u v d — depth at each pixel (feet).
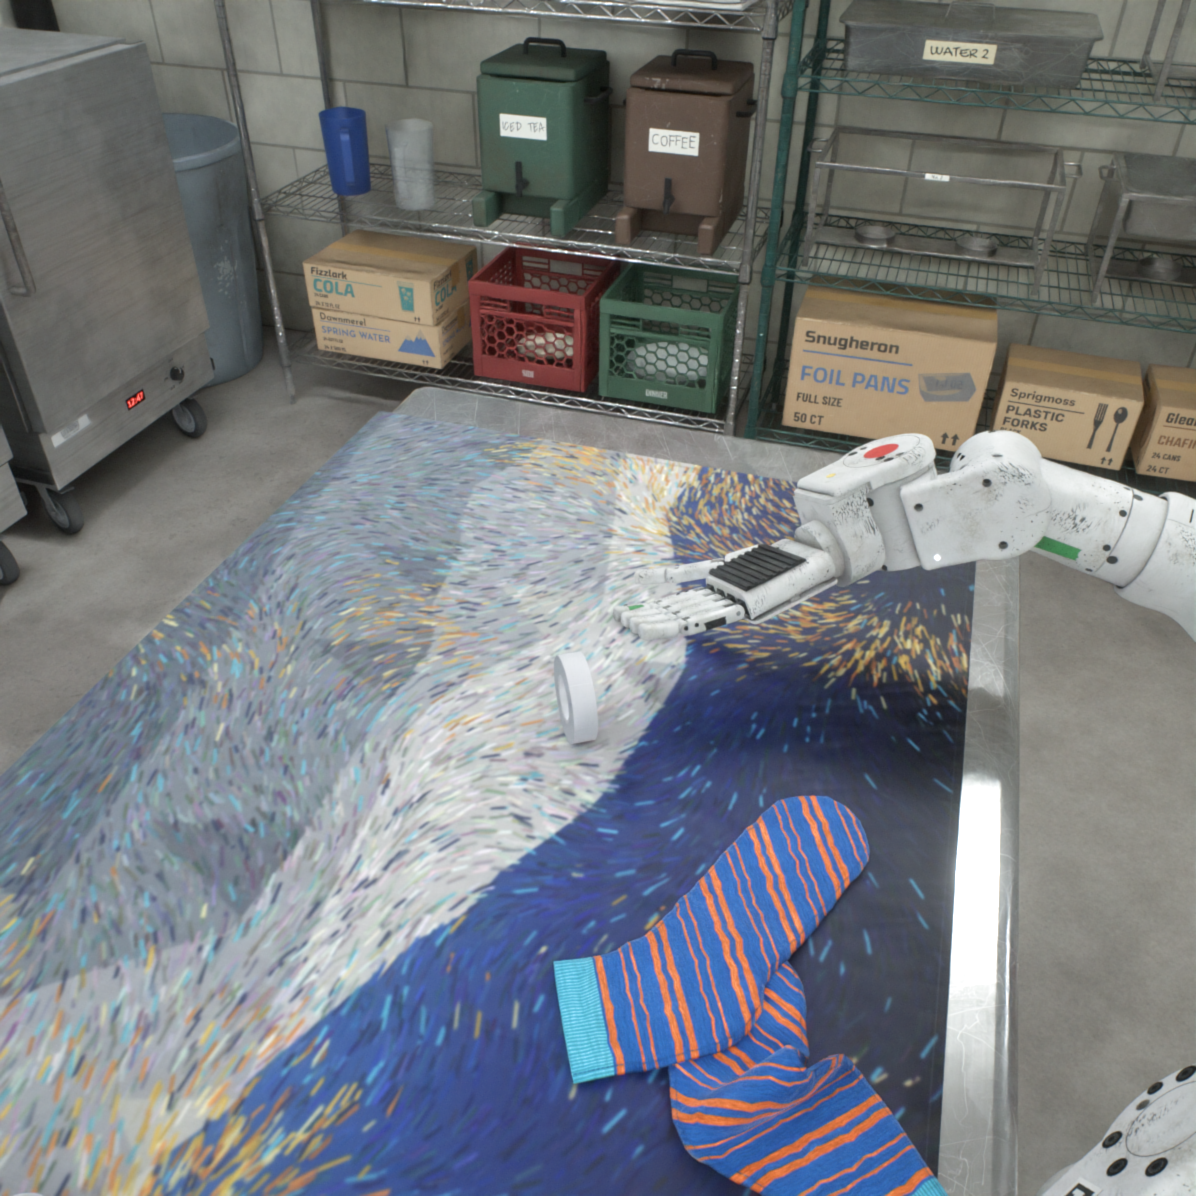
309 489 3.786
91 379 8.163
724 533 3.604
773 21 7.210
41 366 7.665
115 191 8.016
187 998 2.206
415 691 2.958
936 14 7.483
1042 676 7.435
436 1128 2.001
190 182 9.469
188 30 10.188
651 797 2.662
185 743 2.786
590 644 3.130
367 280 9.577
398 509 3.692
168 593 8.037
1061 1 7.952
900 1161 1.943
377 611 3.239
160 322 8.782
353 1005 2.199
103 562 8.339
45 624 7.723
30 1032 2.141
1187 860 6.173
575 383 9.488
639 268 9.768
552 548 3.518
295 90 10.214
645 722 2.874
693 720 2.883
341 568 3.412
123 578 8.178
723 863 2.473
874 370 8.599
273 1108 2.027
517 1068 2.097
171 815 2.593
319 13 9.591
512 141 8.521
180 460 9.595
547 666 3.049
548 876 2.465
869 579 3.407
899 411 8.745
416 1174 1.935
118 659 7.430
